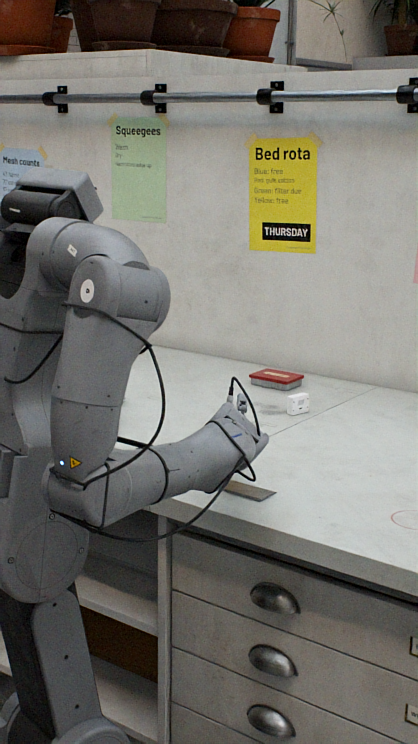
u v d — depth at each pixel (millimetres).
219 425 1458
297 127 2420
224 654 1733
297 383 2397
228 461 1428
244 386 2402
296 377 2388
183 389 2366
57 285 1302
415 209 2272
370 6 9518
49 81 2899
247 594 1672
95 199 1394
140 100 2618
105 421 1195
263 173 2506
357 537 1516
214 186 2609
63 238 1266
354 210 2369
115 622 2286
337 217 2401
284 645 1644
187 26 2991
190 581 1749
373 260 2364
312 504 1647
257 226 2549
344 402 2273
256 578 1653
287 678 1655
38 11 3013
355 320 2428
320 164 2401
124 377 1206
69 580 1442
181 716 1833
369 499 1673
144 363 2624
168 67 2796
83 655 1534
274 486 1728
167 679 1829
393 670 1520
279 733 1663
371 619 1526
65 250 1253
